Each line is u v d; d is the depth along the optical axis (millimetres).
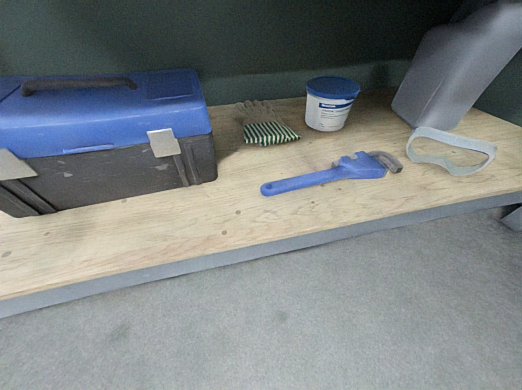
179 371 455
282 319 519
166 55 667
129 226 407
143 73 454
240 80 766
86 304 546
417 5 739
